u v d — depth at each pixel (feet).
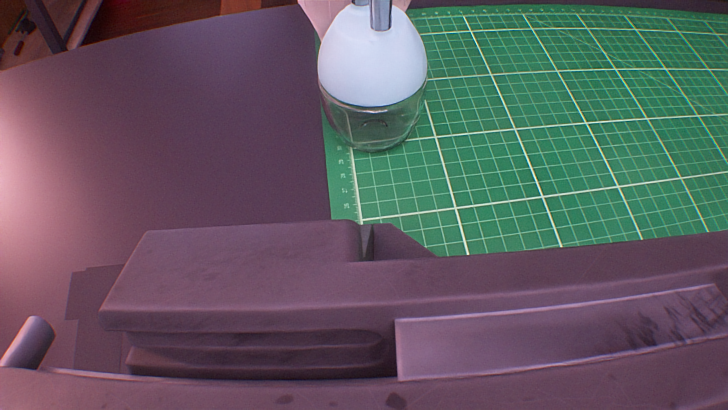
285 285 0.168
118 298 0.166
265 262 0.180
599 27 1.102
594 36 1.078
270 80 1.010
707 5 1.233
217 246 0.191
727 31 1.135
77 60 1.113
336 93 0.722
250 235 0.196
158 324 0.164
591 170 0.839
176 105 0.980
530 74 0.990
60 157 0.912
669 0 1.230
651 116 0.920
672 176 0.828
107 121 0.965
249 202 0.830
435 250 0.756
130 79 1.043
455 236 0.769
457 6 1.142
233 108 0.965
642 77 0.993
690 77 1.000
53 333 0.181
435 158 0.861
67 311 0.711
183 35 1.131
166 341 0.185
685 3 1.228
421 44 0.716
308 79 1.007
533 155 0.861
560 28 1.093
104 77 1.057
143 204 0.834
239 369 0.177
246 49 1.079
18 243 0.790
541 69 1.000
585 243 0.754
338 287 0.165
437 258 0.174
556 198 0.806
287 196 0.835
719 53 1.067
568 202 0.800
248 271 0.176
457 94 0.955
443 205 0.804
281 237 0.193
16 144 0.947
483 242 0.762
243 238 0.195
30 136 0.958
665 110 0.931
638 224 0.770
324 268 0.174
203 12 6.077
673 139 0.883
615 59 1.027
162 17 6.096
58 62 1.119
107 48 1.130
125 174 0.876
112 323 0.165
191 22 1.163
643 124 0.906
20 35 4.824
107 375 0.164
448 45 1.048
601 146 0.872
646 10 1.166
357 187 0.829
